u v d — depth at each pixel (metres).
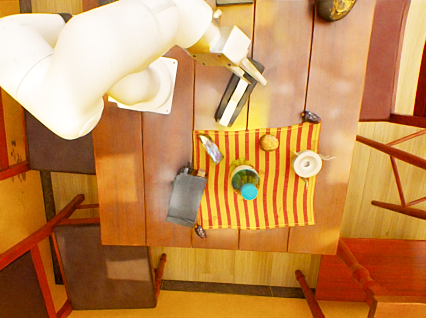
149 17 0.391
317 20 0.742
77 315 1.604
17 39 0.377
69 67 0.342
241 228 0.926
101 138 0.882
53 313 1.355
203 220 0.930
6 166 1.161
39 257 1.279
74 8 1.471
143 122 0.857
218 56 0.548
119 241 0.981
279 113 0.817
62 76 0.351
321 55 0.765
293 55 0.772
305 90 0.794
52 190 1.770
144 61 0.411
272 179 0.872
